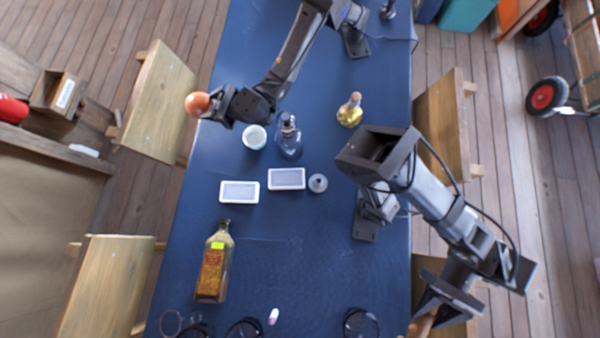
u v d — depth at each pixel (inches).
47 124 50.90
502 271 16.41
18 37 74.29
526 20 66.86
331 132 32.89
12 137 40.67
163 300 27.22
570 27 59.25
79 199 55.18
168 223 59.18
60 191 50.66
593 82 52.64
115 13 76.84
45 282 50.04
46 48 73.16
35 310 48.61
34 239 46.99
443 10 71.96
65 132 54.72
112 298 27.85
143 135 30.91
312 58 36.14
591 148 64.53
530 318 53.62
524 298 54.71
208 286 25.41
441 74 71.01
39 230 47.91
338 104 34.05
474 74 70.75
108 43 73.70
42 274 49.52
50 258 50.50
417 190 15.20
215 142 32.46
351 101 28.72
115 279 28.06
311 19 21.94
